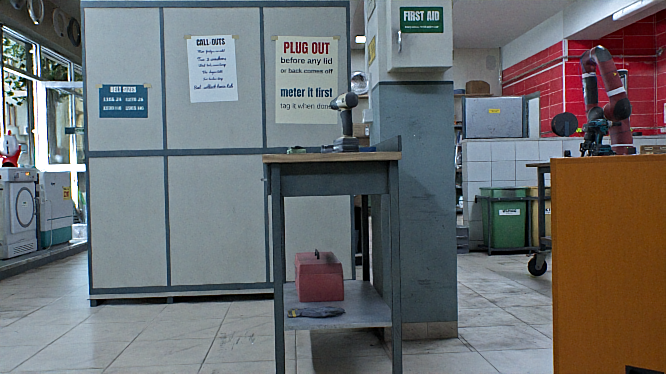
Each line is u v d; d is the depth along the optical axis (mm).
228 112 3683
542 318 3108
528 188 5586
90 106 3622
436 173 2748
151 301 3779
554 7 8757
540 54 9711
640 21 8981
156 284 3670
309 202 3729
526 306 3401
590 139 3812
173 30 3650
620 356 1768
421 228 2748
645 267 1713
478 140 5891
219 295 3923
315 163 2160
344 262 3751
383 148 2471
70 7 8209
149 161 3653
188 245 3680
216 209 3688
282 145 3710
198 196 3679
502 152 5919
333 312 2324
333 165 2165
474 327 2957
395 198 2160
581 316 1844
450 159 2752
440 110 2744
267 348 2673
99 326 3153
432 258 2754
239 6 3672
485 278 4333
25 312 3537
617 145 3960
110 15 3621
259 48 3689
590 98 3938
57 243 6328
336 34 3722
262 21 3685
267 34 3691
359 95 10952
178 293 3681
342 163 2167
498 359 2440
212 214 3687
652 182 1694
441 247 2756
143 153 3646
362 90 10954
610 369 1789
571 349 1869
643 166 1709
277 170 2128
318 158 2118
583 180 1828
